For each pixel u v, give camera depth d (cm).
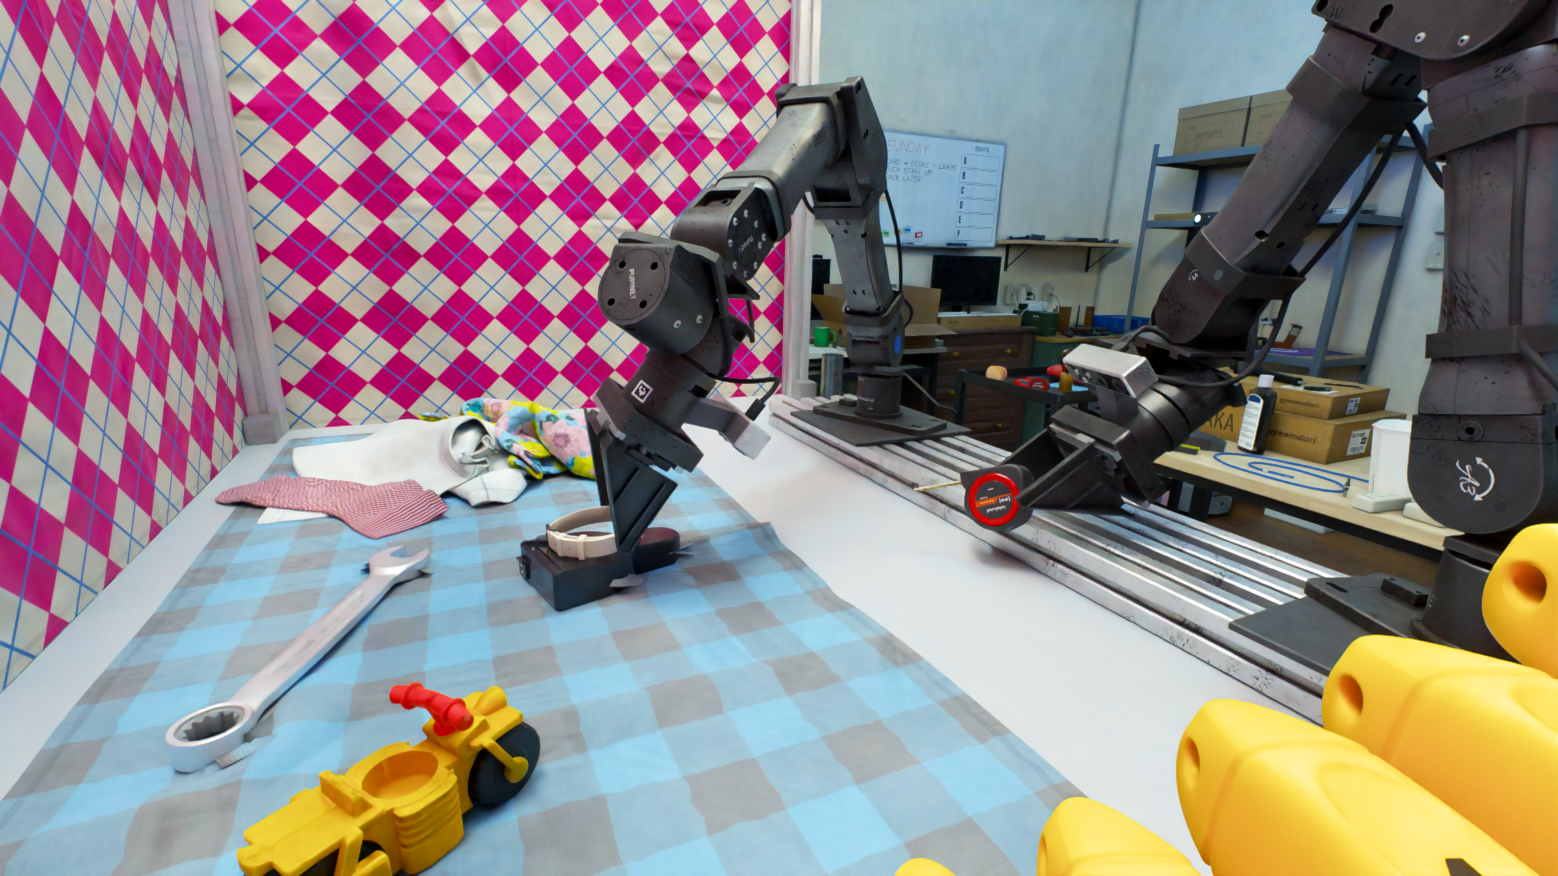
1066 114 429.4
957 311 421.8
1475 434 37.9
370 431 102.7
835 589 57.4
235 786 34.0
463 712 30.1
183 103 84.4
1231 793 11.2
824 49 352.9
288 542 63.8
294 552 61.8
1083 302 477.7
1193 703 43.6
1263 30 368.6
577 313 115.9
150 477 65.0
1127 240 454.9
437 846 29.8
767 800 35.0
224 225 90.3
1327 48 44.7
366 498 71.8
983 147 408.3
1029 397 199.0
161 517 66.4
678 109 114.4
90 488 54.5
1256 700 44.0
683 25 111.4
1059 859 11.4
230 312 92.6
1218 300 54.6
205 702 41.4
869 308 85.0
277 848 26.0
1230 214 52.6
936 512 74.0
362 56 94.7
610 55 107.9
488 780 33.0
